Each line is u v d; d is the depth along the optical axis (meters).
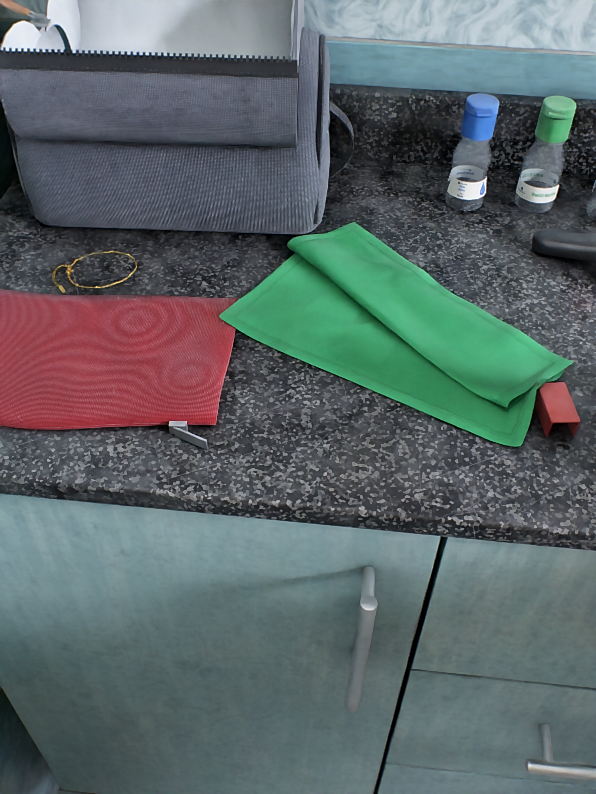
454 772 0.832
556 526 0.478
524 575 0.549
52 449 0.513
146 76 0.544
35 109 0.562
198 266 0.655
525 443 0.524
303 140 0.615
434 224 0.705
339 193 0.739
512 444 0.518
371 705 0.731
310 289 0.634
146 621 0.657
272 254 0.669
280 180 0.637
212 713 0.784
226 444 0.519
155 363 0.567
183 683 0.740
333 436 0.525
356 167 0.773
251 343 0.589
